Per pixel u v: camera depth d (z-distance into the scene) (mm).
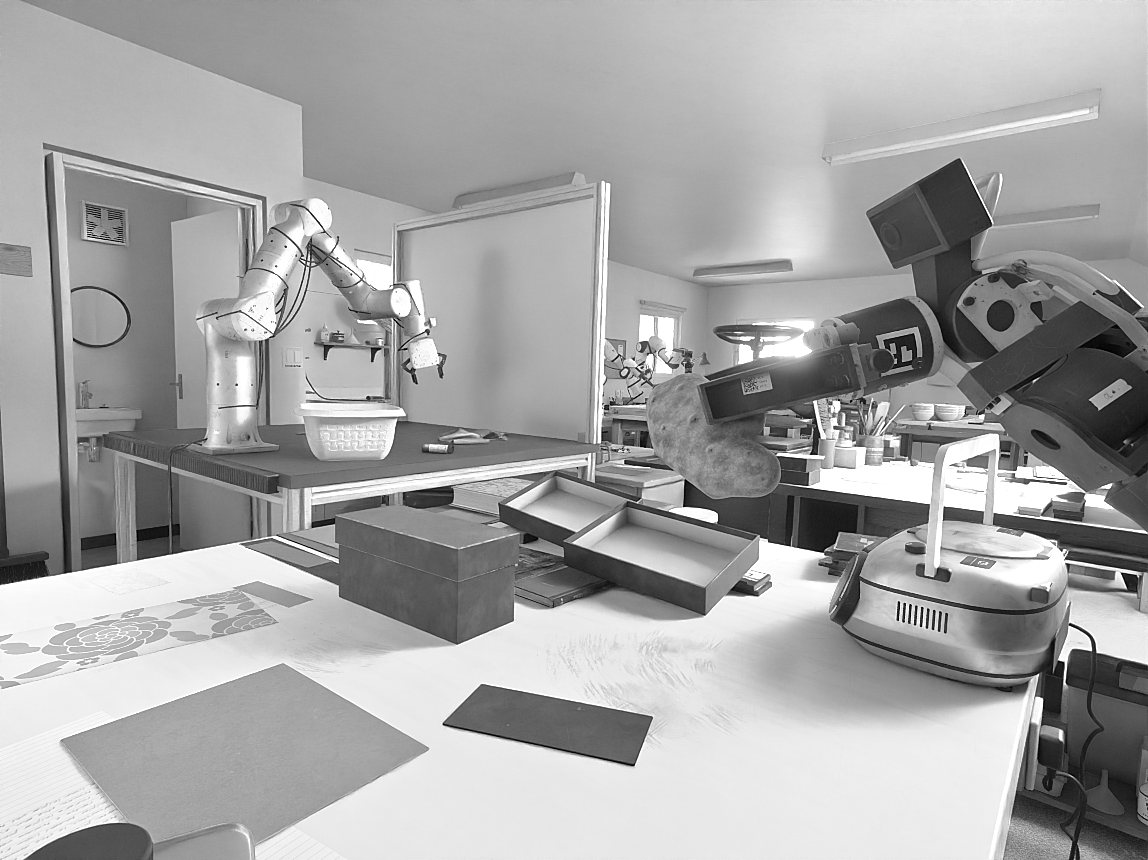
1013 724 668
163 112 3026
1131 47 2701
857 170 4282
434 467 1828
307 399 4911
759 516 2571
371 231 5304
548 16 2554
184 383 3875
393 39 2776
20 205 2667
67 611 885
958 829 509
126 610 893
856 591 811
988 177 432
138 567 1077
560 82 3119
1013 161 4054
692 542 1135
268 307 1852
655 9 2483
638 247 7027
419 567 837
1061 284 381
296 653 773
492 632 850
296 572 1072
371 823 491
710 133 3704
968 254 416
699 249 7035
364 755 572
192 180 3164
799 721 656
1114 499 379
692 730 631
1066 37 2628
